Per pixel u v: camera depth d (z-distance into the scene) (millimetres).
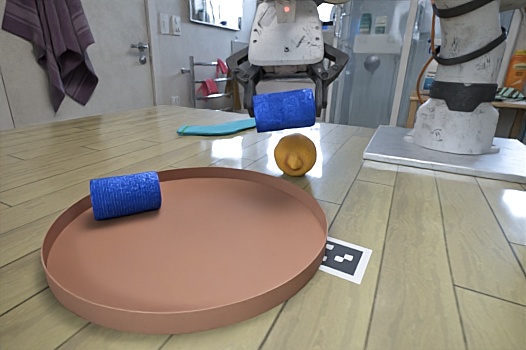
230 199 417
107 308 209
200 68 2338
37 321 220
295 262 290
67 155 588
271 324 223
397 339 213
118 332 213
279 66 399
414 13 1644
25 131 764
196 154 615
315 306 240
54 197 413
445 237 341
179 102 2176
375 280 271
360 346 207
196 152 628
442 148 625
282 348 204
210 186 458
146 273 270
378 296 252
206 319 212
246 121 901
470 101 587
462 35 566
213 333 214
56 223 319
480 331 221
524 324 228
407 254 309
